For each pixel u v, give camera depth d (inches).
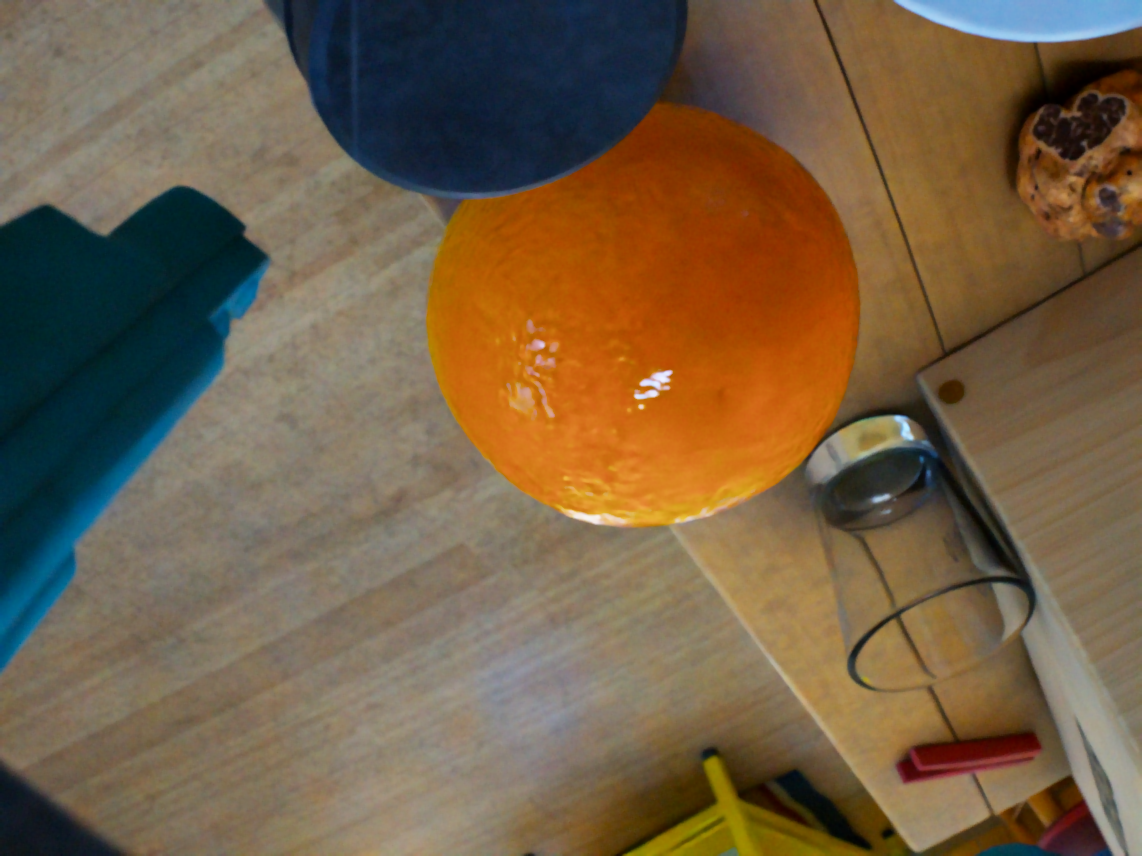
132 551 65.58
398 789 90.33
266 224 53.96
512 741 89.69
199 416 60.43
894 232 12.30
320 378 60.98
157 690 74.56
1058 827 86.07
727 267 8.18
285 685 77.62
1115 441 12.45
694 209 8.21
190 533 65.87
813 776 108.53
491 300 8.47
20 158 48.00
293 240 54.96
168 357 3.36
